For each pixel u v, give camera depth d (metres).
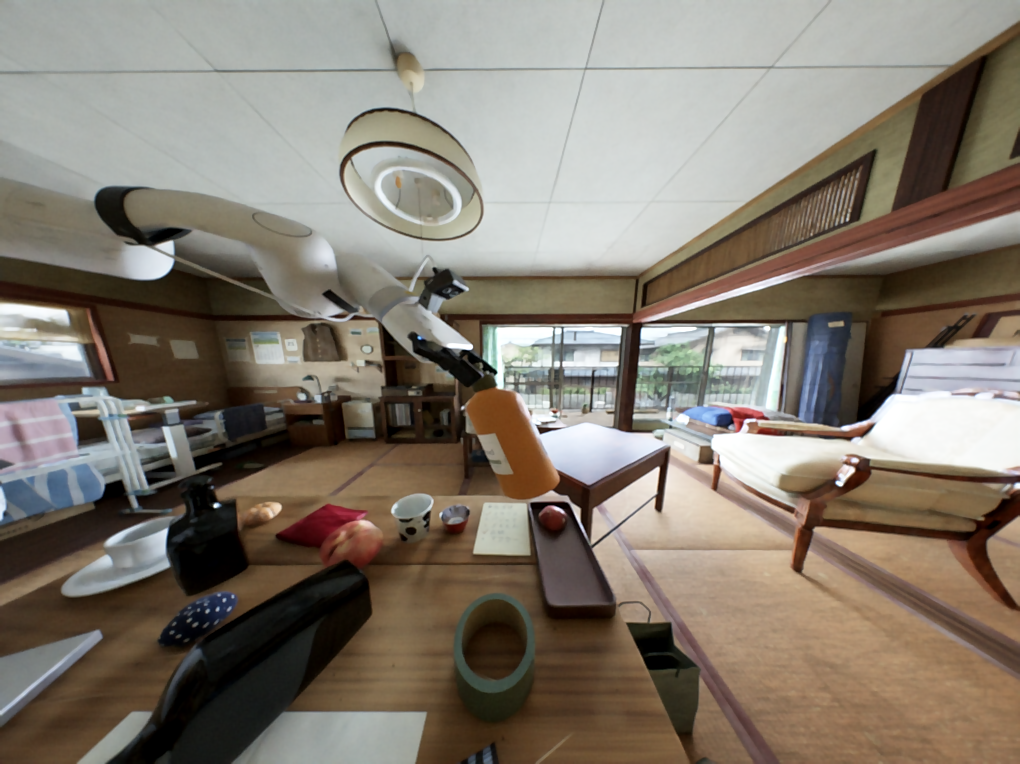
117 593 0.337
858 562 0.969
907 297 2.312
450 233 1.003
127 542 0.384
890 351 2.416
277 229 0.217
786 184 1.158
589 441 1.265
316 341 2.534
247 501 0.561
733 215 1.405
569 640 0.278
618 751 0.199
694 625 0.740
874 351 2.522
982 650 0.673
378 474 1.751
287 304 0.275
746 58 0.698
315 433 2.310
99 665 0.256
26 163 1.054
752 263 1.315
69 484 1.227
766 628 0.731
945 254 1.979
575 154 1.018
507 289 2.490
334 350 2.553
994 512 0.773
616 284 2.478
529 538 0.440
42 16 0.609
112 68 0.717
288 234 0.221
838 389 2.329
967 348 1.800
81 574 0.351
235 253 1.922
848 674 0.623
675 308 1.896
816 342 2.403
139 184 1.179
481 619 0.291
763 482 1.019
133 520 1.245
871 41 0.662
